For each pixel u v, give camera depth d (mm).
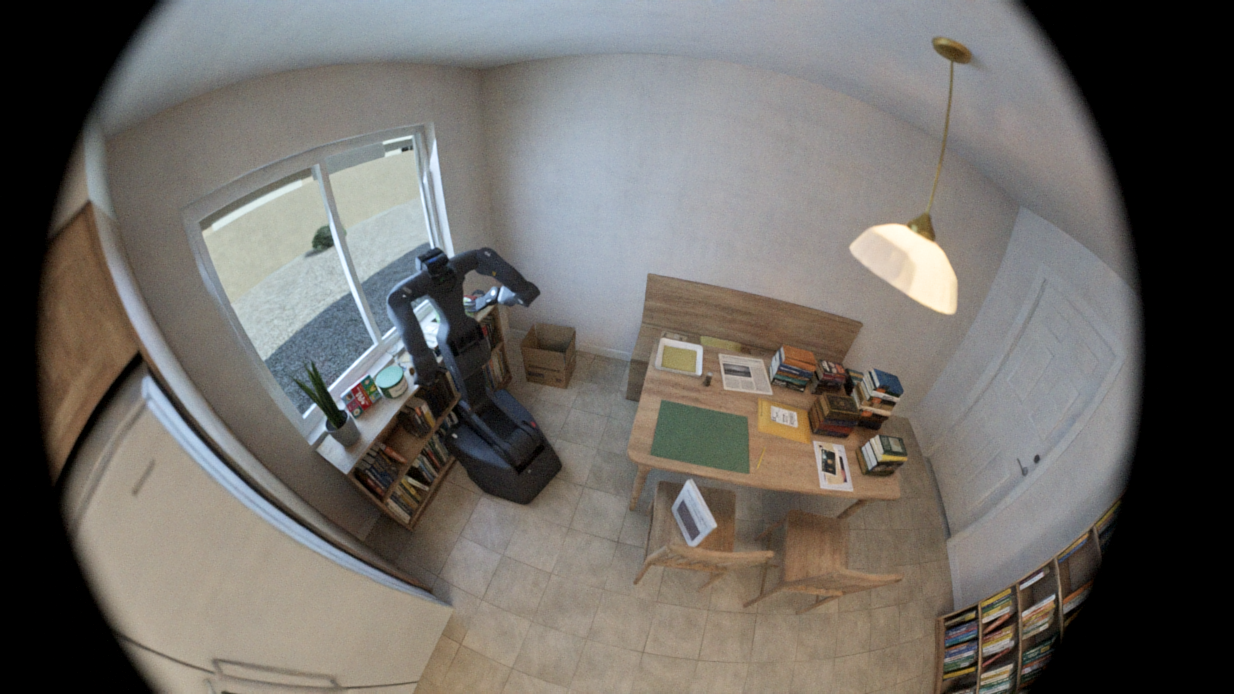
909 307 1640
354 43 588
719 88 1354
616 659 1091
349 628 534
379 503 1295
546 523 1718
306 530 604
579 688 960
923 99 535
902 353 1867
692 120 1538
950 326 1515
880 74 577
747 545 1550
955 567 872
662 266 2229
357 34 528
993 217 858
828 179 1441
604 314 2654
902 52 335
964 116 394
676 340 1889
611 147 1798
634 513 1775
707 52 1133
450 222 1909
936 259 461
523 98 1703
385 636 685
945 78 287
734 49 985
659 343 1864
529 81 1614
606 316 2660
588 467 2035
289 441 1005
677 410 1463
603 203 2064
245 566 279
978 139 454
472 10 636
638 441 1333
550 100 1679
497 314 2237
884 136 1089
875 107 1006
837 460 1170
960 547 926
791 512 1280
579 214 2167
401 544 1502
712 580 1211
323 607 465
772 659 963
